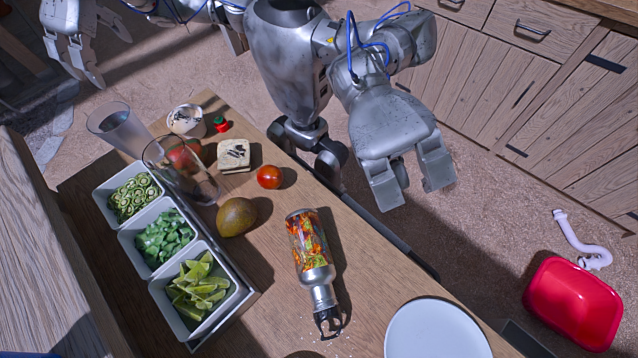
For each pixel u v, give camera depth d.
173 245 0.483
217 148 0.669
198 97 0.765
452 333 0.437
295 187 0.599
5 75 2.160
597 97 1.020
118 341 0.350
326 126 0.877
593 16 0.885
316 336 0.455
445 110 1.583
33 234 0.412
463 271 1.329
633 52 0.873
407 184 0.326
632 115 0.980
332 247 0.527
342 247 0.525
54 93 2.239
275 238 0.544
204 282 0.437
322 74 0.644
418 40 0.386
